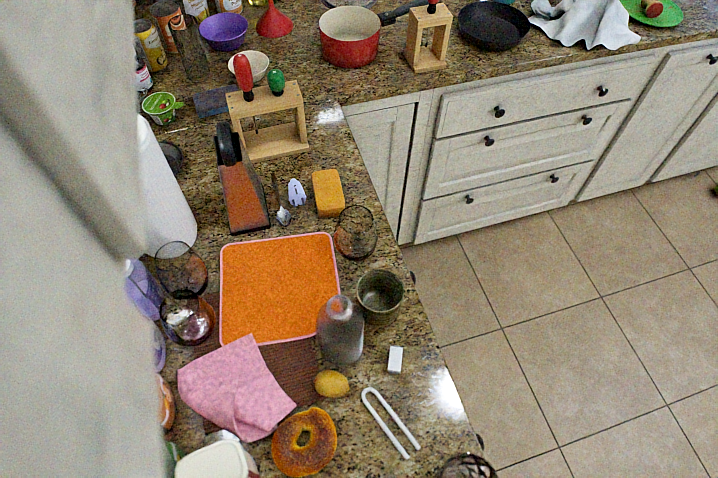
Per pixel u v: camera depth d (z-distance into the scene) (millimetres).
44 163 230
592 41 1296
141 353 254
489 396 1671
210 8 1370
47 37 226
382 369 798
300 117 993
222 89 1136
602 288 1912
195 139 1080
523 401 1662
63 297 181
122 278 312
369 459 720
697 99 1639
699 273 1956
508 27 1332
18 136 215
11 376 148
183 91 1169
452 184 1607
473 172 1591
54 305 173
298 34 1303
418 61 1224
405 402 768
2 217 152
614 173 1899
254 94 956
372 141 1343
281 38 1292
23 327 150
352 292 875
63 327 175
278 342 814
